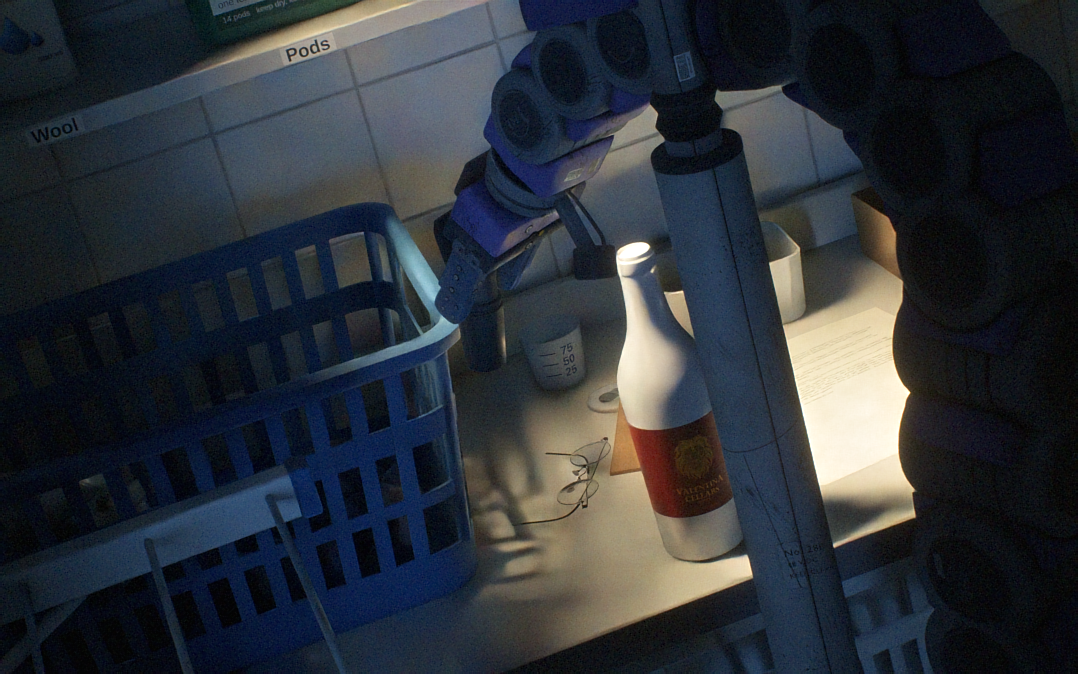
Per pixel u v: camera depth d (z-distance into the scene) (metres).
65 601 1.694
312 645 2.099
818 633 1.456
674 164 1.333
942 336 1.434
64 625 2.017
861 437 2.185
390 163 2.463
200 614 2.049
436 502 2.065
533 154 1.688
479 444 2.370
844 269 2.529
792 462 1.410
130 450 1.945
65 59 2.164
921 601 2.838
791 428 1.404
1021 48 2.625
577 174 1.726
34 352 2.425
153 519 1.698
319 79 2.411
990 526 1.461
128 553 1.694
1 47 2.143
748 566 2.039
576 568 2.106
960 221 1.392
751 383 1.384
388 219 2.250
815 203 2.577
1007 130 1.393
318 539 2.048
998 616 1.481
